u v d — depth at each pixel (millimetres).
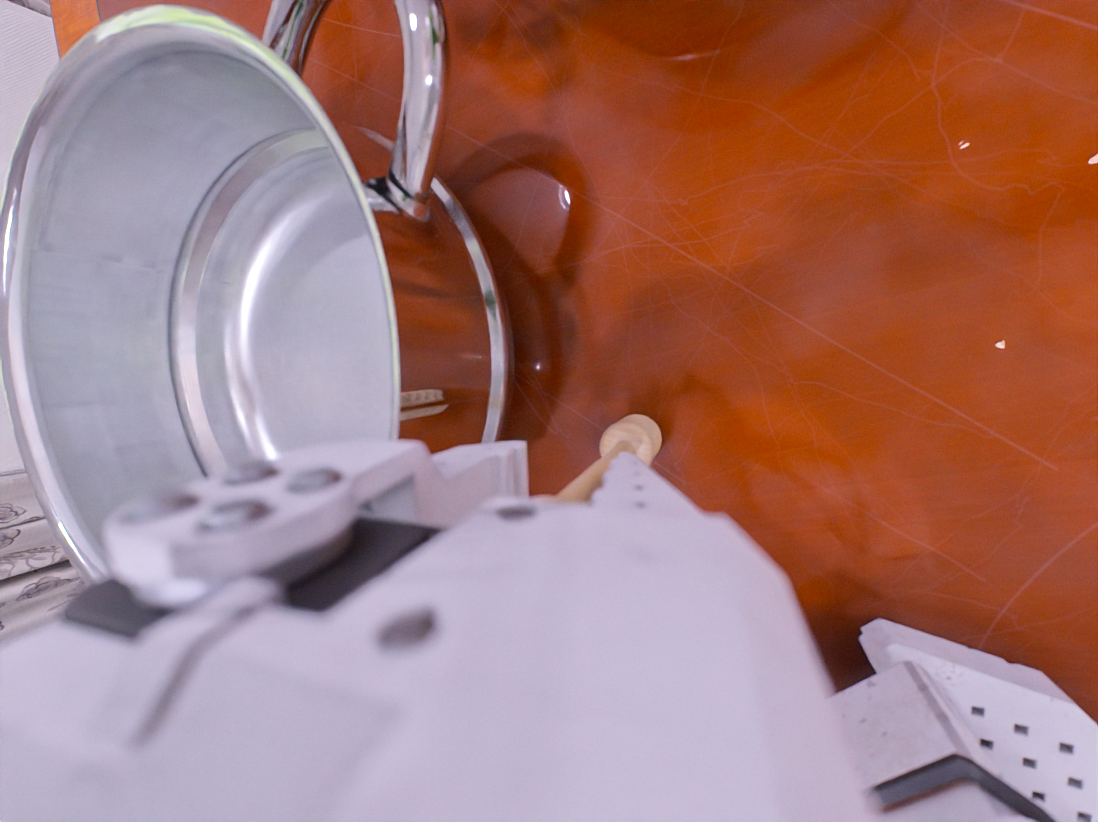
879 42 141
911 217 142
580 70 177
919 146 140
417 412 124
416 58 116
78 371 203
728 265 164
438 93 120
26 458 186
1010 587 143
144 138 176
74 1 298
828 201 150
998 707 135
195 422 246
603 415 188
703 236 166
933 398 145
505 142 192
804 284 156
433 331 128
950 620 150
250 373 264
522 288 196
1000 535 142
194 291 239
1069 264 130
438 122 124
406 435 121
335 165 212
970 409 142
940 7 135
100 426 207
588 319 186
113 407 213
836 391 155
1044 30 127
